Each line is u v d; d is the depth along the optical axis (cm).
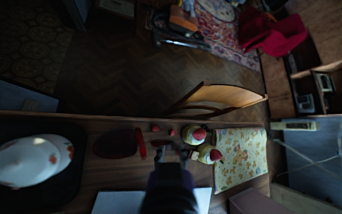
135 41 113.8
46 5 84.2
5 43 69.3
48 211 18.9
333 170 135.8
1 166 11.5
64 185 20.8
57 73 80.6
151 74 114.3
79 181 21.6
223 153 40.1
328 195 134.3
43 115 21.8
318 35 141.0
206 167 36.3
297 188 168.3
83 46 91.8
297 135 182.0
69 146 19.2
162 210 9.1
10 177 12.8
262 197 37.3
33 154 14.3
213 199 35.1
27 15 77.4
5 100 39.0
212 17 184.3
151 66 116.1
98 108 88.4
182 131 34.1
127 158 27.1
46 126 21.5
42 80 75.8
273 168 178.0
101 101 90.3
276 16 207.1
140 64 111.3
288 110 170.5
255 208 32.5
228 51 182.6
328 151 144.3
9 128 18.9
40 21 80.7
